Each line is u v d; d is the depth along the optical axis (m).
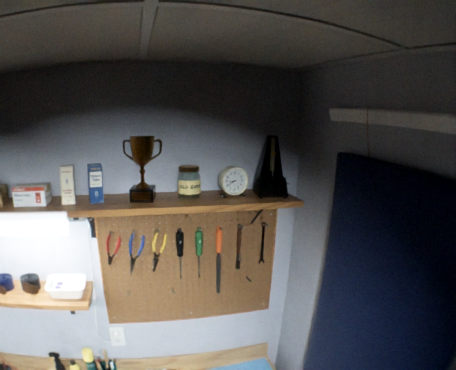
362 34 0.594
